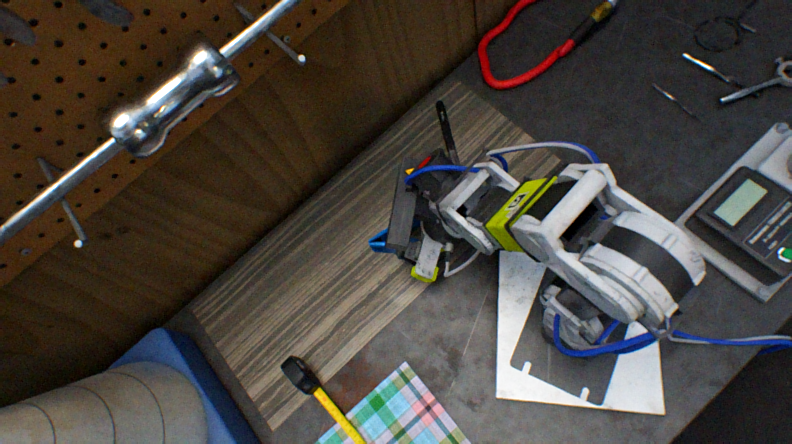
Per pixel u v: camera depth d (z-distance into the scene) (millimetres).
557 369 687
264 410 765
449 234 677
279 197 866
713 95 812
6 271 574
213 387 753
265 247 867
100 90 505
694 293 383
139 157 478
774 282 662
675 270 371
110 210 645
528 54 908
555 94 868
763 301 683
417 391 731
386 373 751
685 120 805
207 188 735
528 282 747
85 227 637
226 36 559
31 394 781
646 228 383
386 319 780
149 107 466
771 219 667
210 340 825
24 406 550
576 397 679
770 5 850
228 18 546
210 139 676
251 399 776
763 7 852
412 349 756
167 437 641
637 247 378
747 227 669
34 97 469
